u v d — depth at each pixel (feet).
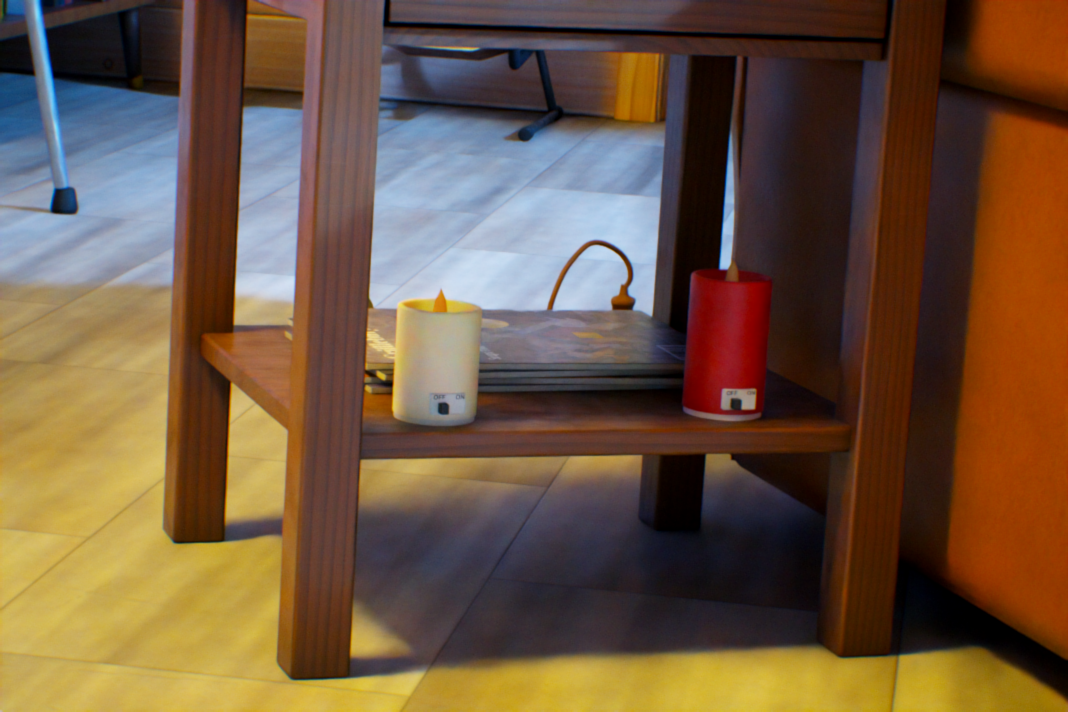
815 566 7.666
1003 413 6.674
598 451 6.605
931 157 6.690
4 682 6.305
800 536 7.962
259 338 7.382
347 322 6.320
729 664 6.767
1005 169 6.658
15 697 6.212
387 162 14.836
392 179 14.246
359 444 6.385
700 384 6.781
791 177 7.721
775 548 7.821
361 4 6.191
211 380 7.432
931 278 6.994
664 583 7.412
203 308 7.388
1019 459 6.607
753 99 7.943
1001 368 6.681
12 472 8.108
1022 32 6.435
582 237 12.843
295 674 6.442
